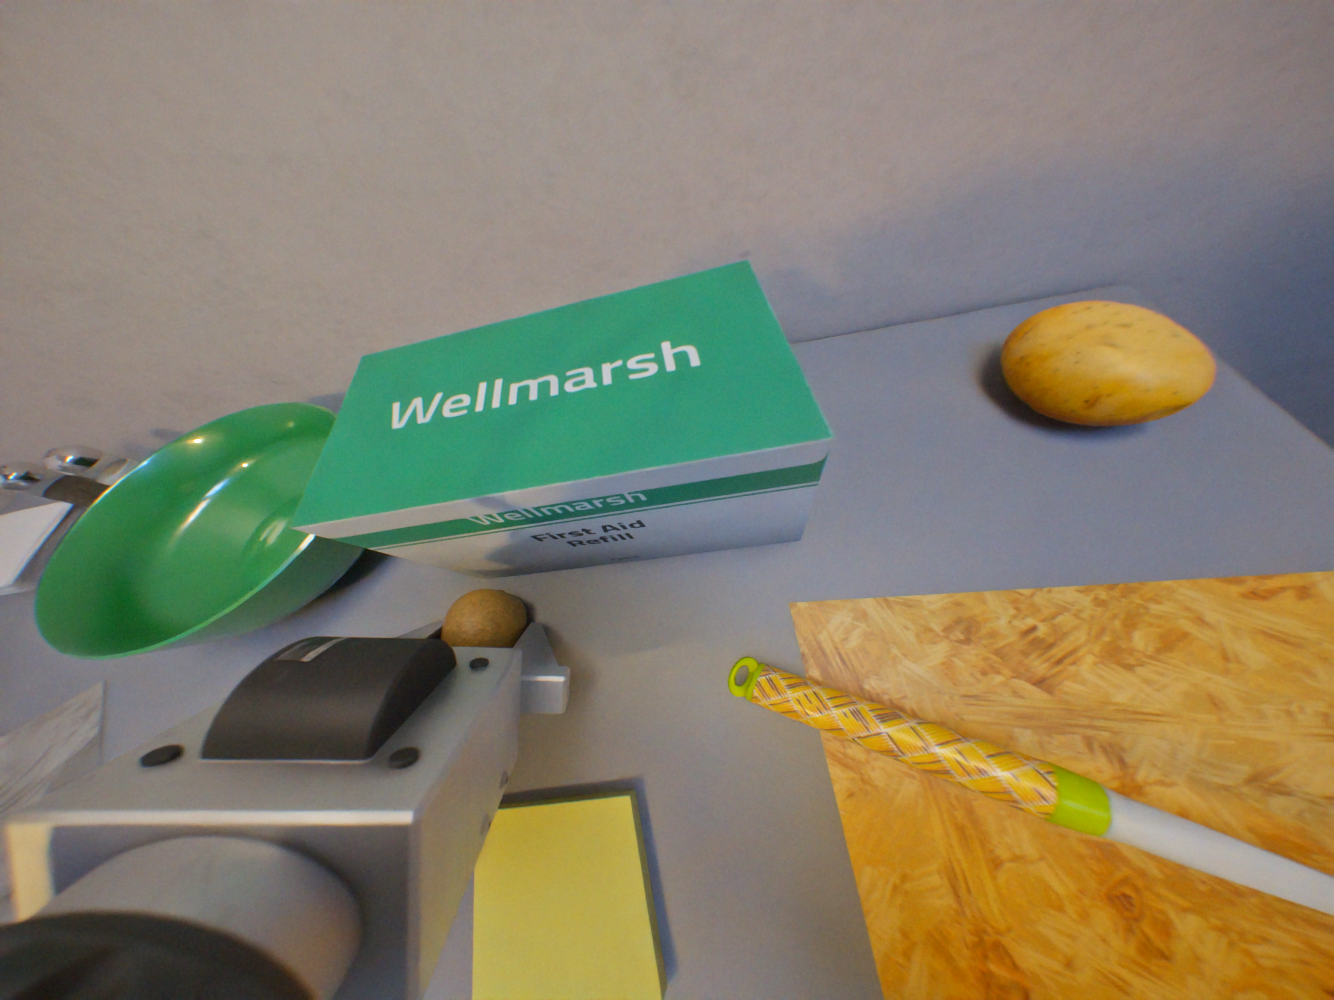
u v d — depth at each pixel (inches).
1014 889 5.73
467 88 6.75
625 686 8.37
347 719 3.65
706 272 7.12
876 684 7.35
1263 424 8.11
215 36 6.10
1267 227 9.49
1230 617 6.69
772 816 6.77
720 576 9.10
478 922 6.68
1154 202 8.87
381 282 10.10
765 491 6.20
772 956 5.96
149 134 7.19
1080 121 7.45
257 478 13.57
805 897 6.19
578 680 8.65
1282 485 7.50
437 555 8.14
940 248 9.72
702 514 6.98
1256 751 5.87
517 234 9.08
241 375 13.11
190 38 6.12
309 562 8.92
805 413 5.06
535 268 9.88
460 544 7.58
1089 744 6.31
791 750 7.17
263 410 12.23
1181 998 4.97
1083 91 7.04
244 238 8.97
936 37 6.36
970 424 9.59
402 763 3.49
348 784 3.29
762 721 7.49
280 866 2.84
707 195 8.44
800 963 5.86
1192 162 8.15
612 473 5.28
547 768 7.92
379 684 3.88
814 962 5.83
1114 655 6.79
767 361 5.67
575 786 7.65
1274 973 4.91
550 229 9.00
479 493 5.65
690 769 7.37
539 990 6.10
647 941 6.10
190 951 2.21
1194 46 6.55
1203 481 7.83
